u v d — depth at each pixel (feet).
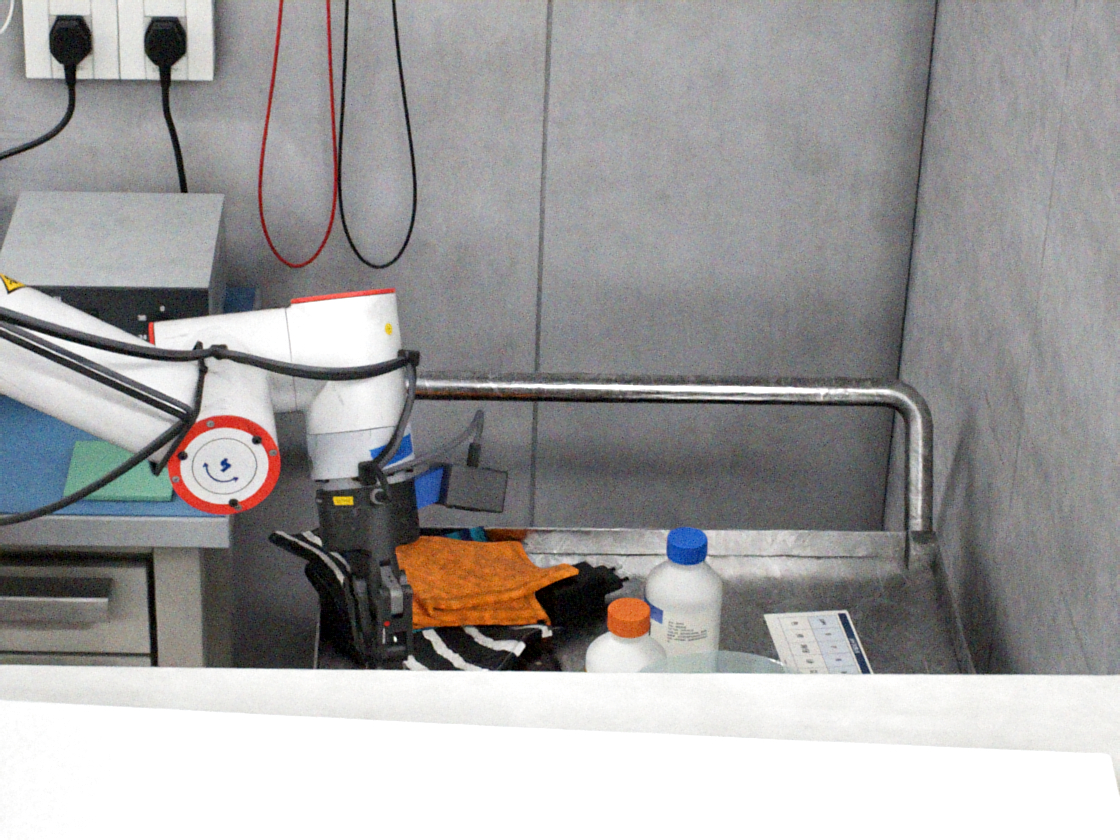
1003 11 7.405
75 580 7.696
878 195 8.685
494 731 3.383
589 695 3.516
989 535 7.506
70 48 8.137
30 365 6.188
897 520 8.973
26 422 7.861
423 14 8.337
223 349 6.558
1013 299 7.242
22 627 7.783
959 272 7.985
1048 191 6.845
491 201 8.645
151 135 8.492
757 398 7.679
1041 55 6.937
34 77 8.259
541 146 8.561
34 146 8.273
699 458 9.120
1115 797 3.307
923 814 3.265
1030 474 7.008
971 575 7.744
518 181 8.615
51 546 7.677
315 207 8.631
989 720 3.498
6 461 7.663
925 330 8.519
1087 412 6.410
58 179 8.550
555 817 3.236
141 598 7.751
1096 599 6.293
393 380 6.745
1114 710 3.526
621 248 8.740
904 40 8.436
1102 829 3.250
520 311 8.834
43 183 8.554
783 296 8.844
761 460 9.133
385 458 6.674
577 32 8.384
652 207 8.676
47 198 8.344
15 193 8.567
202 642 7.832
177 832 3.182
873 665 7.228
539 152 8.571
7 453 7.702
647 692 3.527
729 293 8.832
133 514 7.444
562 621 7.360
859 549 7.690
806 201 8.686
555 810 3.248
